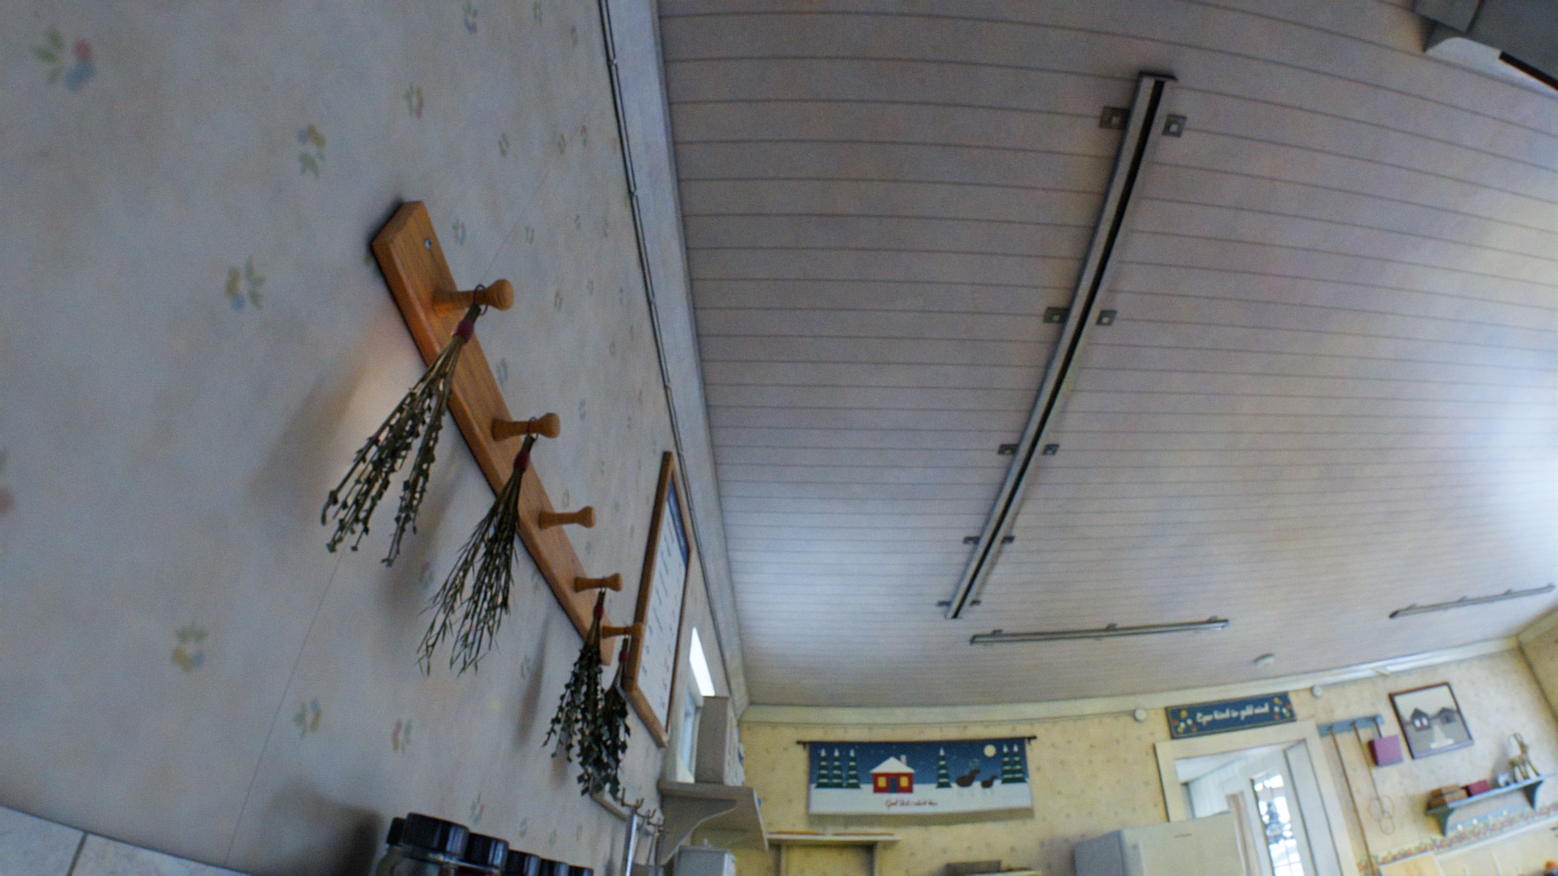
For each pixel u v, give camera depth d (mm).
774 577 2289
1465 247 1079
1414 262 1136
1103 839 2462
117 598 213
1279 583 2282
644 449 1279
